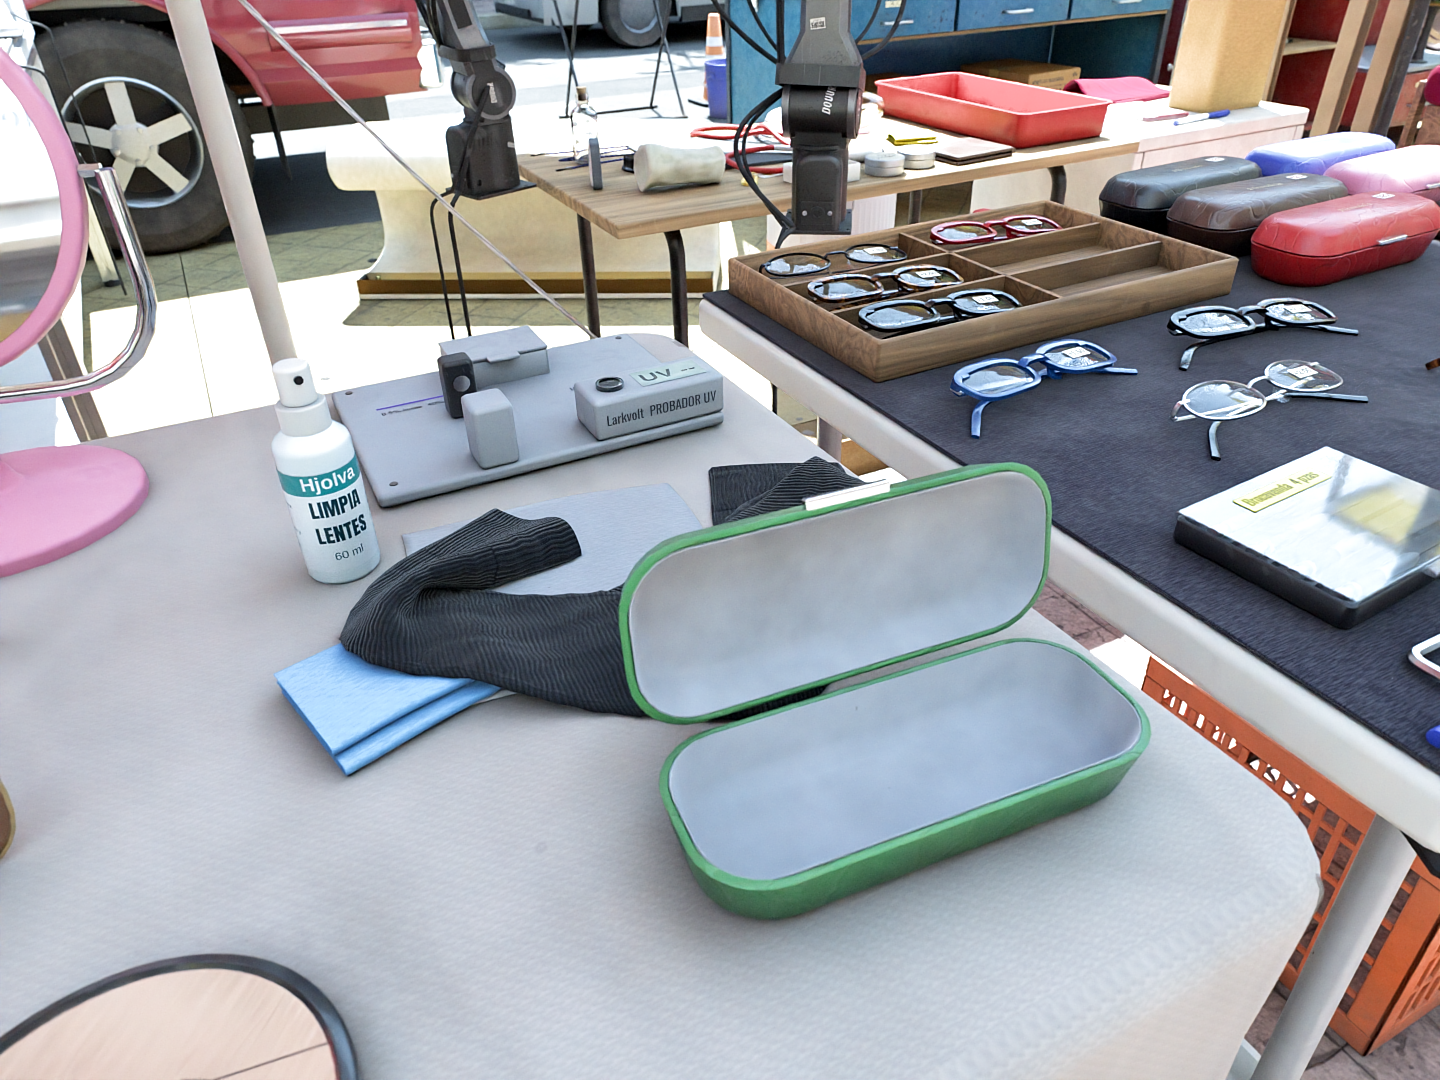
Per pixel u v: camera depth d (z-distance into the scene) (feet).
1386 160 2.972
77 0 10.289
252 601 1.477
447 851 1.079
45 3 10.187
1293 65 14.244
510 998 0.933
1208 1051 1.076
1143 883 1.025
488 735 1.228
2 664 1.368
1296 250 2.450
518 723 1.244
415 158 9.189
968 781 1.130
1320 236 2.423
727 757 1.113
